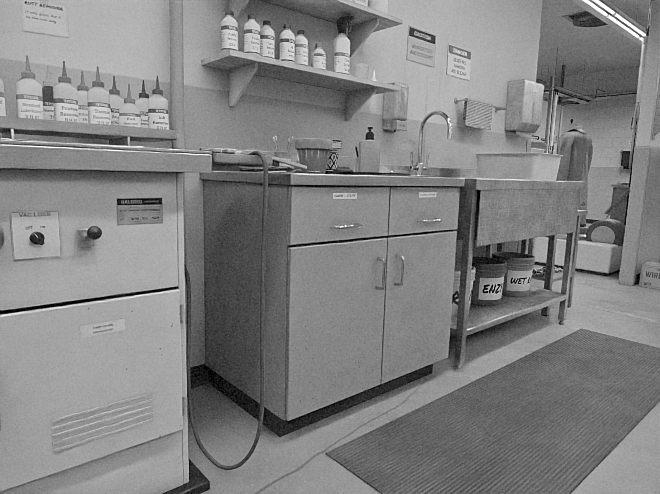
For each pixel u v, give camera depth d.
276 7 1.973
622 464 1.495
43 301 1.013
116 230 1.094
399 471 1.427
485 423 1.721
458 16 2.791
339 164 2.298
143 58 1.649
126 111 1.427
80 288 1.059
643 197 3.972
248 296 1.648
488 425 1.707
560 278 3.180
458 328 2.168
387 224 1.719
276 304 1.518
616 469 1.469
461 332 2.158
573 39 7.586
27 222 0.972
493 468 1.453
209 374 1.988
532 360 2.335
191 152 1.148
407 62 2.550
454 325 2.235
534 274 3.243
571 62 9.068
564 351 2.469
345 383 1.683
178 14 1.628
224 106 1.877
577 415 1.795
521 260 2.757
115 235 1.094
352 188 1.579
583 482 1.402
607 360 2.358
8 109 1.412
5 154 0.901
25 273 0.983
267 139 2.030
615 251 4.494
